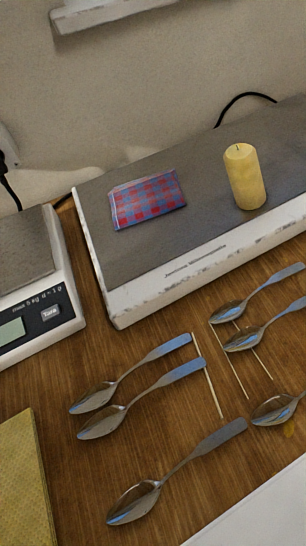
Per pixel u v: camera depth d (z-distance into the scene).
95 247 0.707
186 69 0.907
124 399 0.560
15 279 0.654
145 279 0.651
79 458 0.513
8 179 0.827
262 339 0.601
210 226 0.713
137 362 0.596
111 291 0.641
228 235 0.699
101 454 0.514
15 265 0.675
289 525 0.441
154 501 0.469
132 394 0.564
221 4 0.882
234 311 0.637
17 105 0.778
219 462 0.494
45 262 0.673
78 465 0.507
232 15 0.904
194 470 0.490
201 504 0.465
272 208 0.732
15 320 0.621
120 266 0.670
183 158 0.864
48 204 0.795
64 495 0.486
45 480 0.496
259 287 0.651
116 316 0.610
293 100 0.984
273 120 0.931
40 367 0.607
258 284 0.671
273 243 0.703
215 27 0.897
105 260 0.683
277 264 0.696
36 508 0.469
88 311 0.669
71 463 0.510
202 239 0.694
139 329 0.635
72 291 0.654
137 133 0.915
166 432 0.524
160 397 0.557
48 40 0.757
